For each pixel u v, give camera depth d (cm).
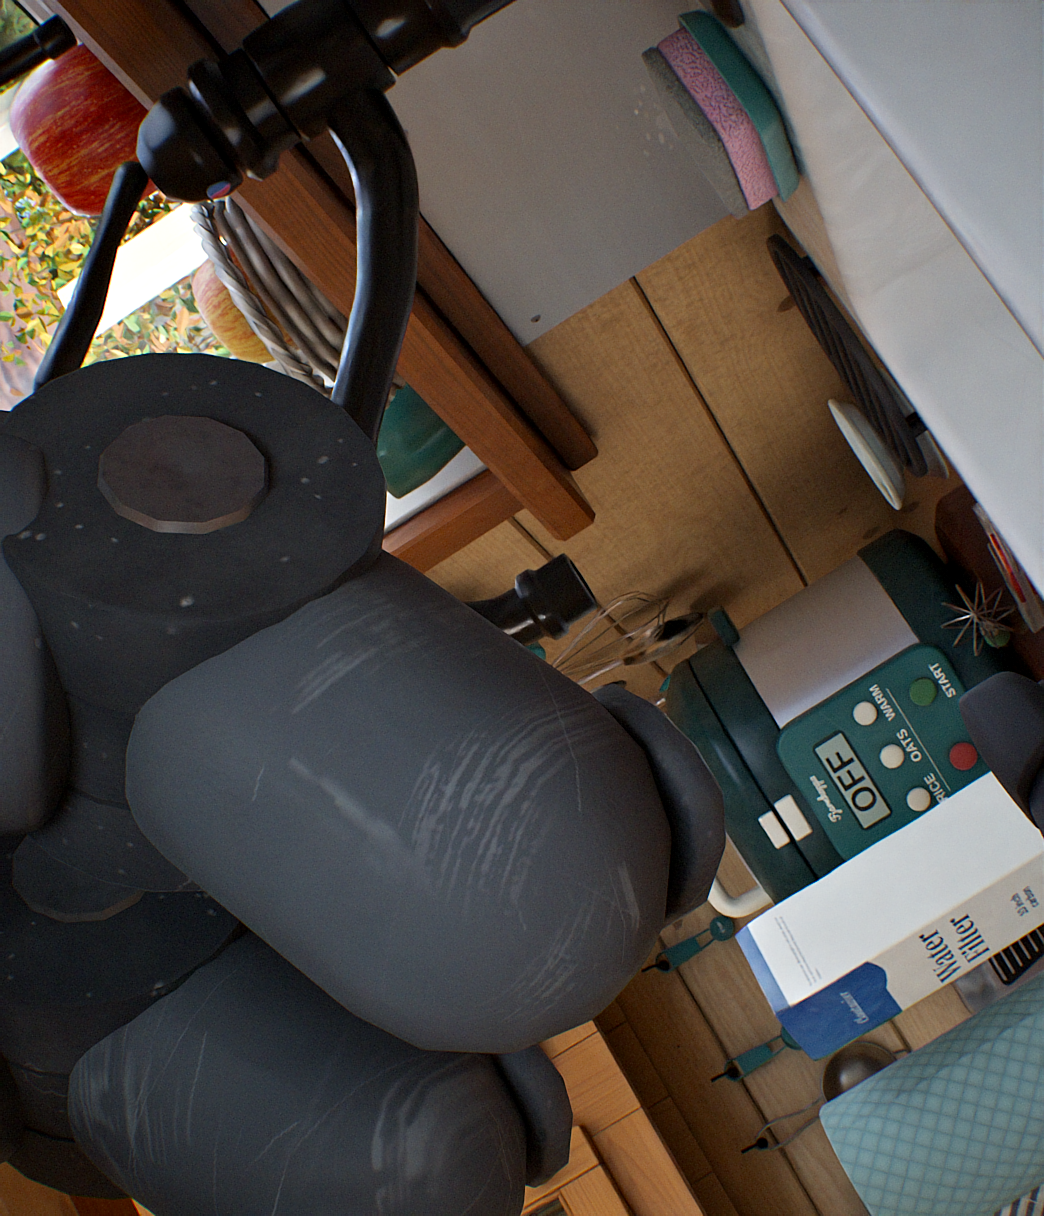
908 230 112.1
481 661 9.9
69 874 11.6
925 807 161.7
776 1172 219.4
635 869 9.7
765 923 125.0
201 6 88.7
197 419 10.6
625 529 172.5
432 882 9.3
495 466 136.3
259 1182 10.8
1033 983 127.5
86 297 83.4
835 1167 217.9
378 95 83.0
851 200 105.9
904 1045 219.1
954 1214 124.4
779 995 121.8
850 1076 216.0
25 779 10.2
